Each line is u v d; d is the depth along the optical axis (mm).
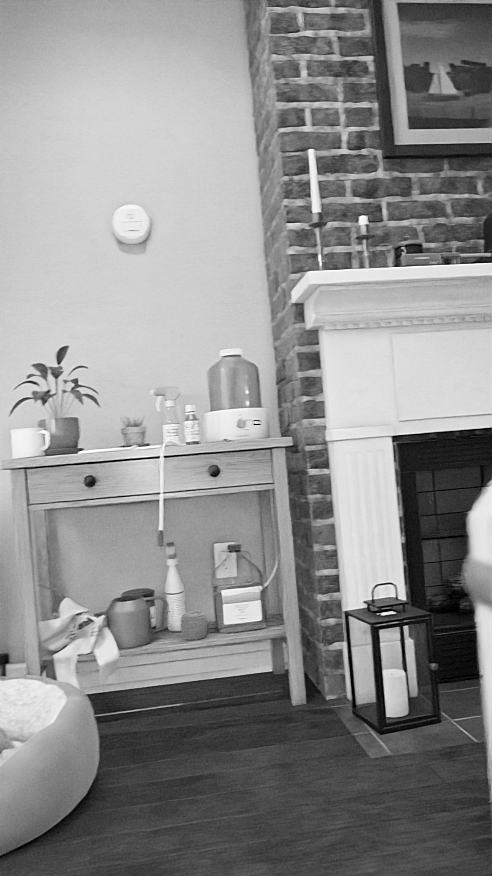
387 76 2120
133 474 2001
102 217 2399
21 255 2359
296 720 1922
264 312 2463
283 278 2190
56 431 2108
